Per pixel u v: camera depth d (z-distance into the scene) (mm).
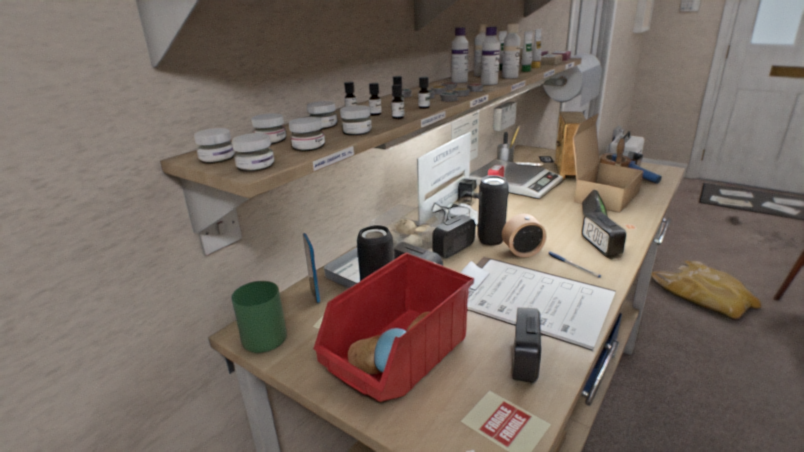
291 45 961
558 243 1250
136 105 739
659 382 1937
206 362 968
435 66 1415
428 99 1055
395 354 710
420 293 955
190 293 900
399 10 1217
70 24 641
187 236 867
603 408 1830
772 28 3349
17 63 603
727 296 2314
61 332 723
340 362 767
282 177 709
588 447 1674
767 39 3390
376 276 889
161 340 871
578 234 1292
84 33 658
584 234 1263
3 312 653
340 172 1174
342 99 1120
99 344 777
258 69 910
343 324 839
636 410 1813
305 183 1084
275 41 927
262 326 879
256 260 1016
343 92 1118
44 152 651
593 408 1525
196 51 799
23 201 644
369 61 1168
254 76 906
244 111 906
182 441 962
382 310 921
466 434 714
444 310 812
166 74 767
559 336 906
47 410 731
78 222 709
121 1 687
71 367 747
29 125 630
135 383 846
